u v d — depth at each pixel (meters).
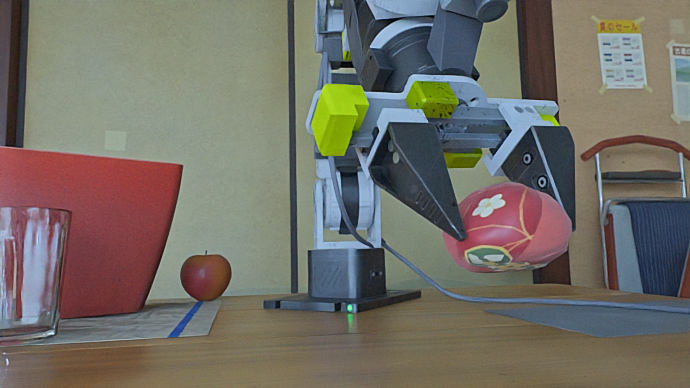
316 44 0.580
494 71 1.777
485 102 0.299
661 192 1.827
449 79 0.278
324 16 0.546
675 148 1.694
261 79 1.664
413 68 0.293
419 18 0.314
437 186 0.235
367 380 0.253
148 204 0.550
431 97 0.263
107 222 0.525
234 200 1.606
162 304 0.653
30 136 1.522
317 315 0.512
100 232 0.522
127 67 1.594
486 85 1.765
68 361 0.318
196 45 1.639
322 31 0.540
